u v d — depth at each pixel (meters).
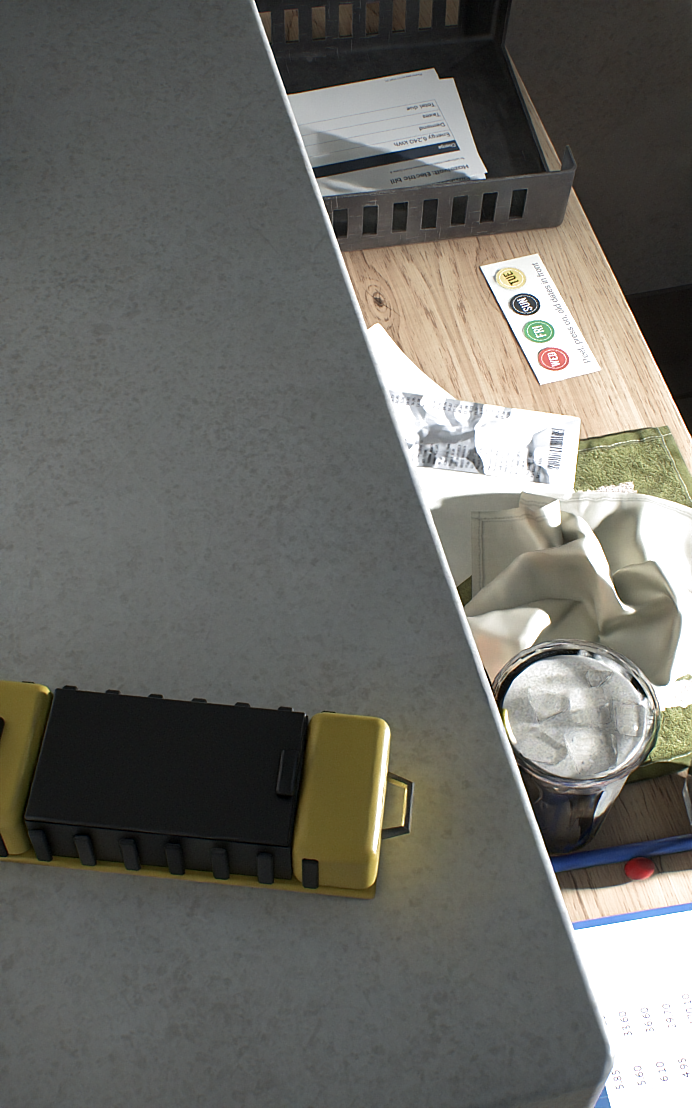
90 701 0.395
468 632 0.438
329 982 0.380
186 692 0.424
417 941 0.386
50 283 0.509
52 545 0.451
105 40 0.579
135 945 0.384
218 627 0.436
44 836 0.379
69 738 0.389
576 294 1.256
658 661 1.049
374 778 0.385
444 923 0.389
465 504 1.129
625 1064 0.905
